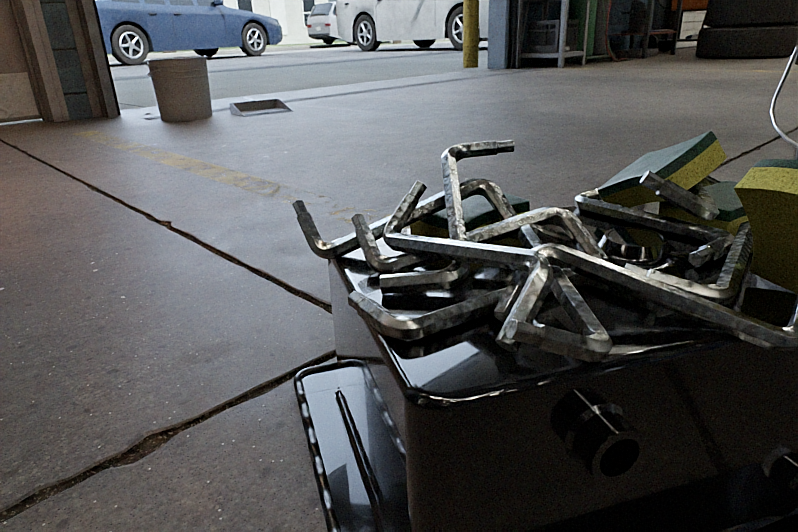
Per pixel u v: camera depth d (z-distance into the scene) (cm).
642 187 47.9
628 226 49.3
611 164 141.7
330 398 54.3
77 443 50.3
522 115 227.4
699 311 31.8
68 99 271.5
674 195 40.6
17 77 268.4
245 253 93.4
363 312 34.3
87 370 61.6
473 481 29.5
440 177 136.5
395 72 511.8
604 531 34.3
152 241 101.0
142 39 970.9
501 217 44.4
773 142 158.4
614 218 51.1
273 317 71.5
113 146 198.4
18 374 61.4
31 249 99.7
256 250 94.5
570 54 476.8
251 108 280.4
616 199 51.5
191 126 237.5
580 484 32.1
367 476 44.0
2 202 131.5
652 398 31.2
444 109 255.0
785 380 34.1
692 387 31.9
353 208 115.0
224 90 403.9
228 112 278.5
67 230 109.2
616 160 145.6
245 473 46.0
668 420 32.3
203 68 254.1
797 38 480.9
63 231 108.7
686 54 588.2
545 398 28.9
